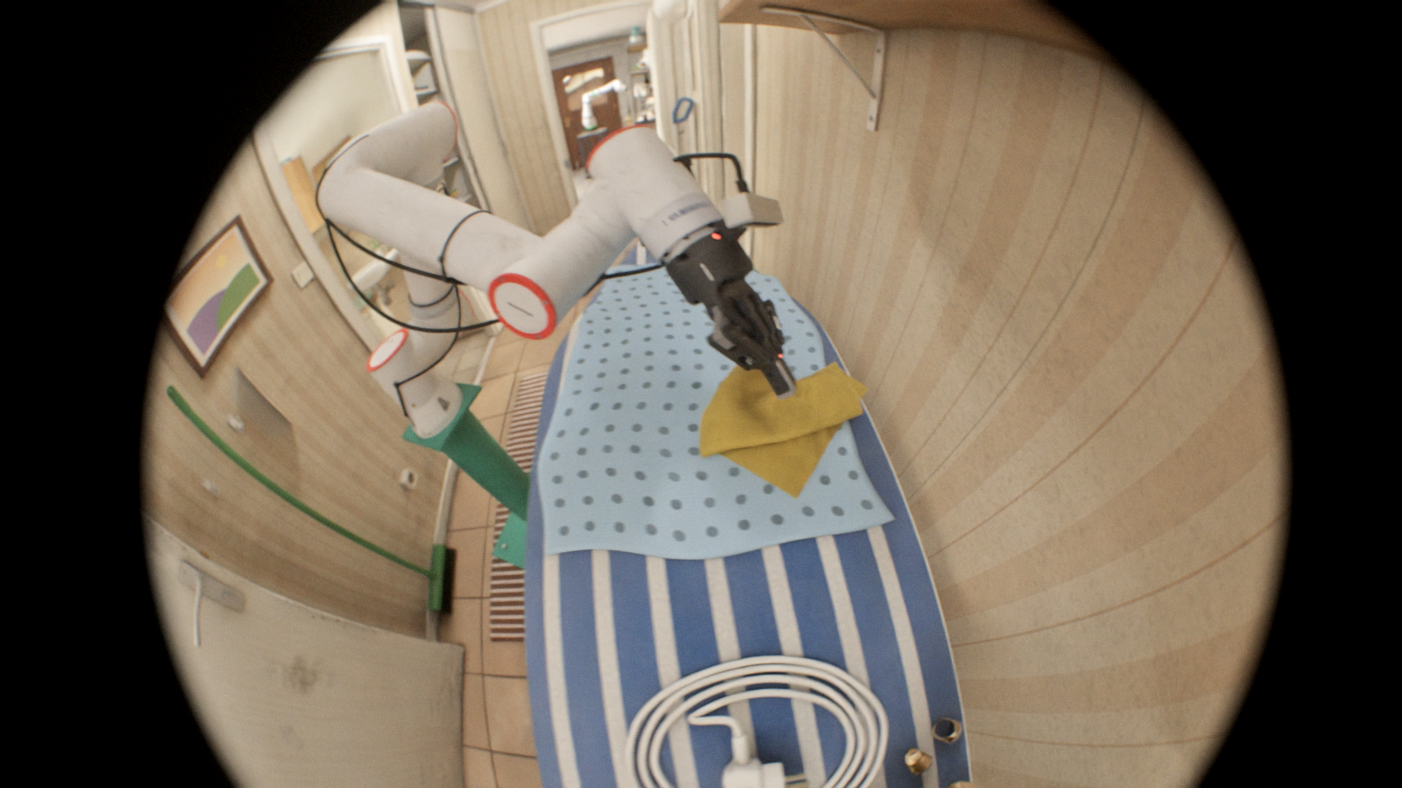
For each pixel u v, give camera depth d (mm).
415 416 565
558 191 2143
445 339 566
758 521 313
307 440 553
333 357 645
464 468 757
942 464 308
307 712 277
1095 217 78
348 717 401
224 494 226
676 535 309
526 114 1448
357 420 784
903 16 74
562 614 277
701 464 344
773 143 501
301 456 527
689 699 239
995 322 199
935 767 191
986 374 224
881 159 251
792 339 428
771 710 235
